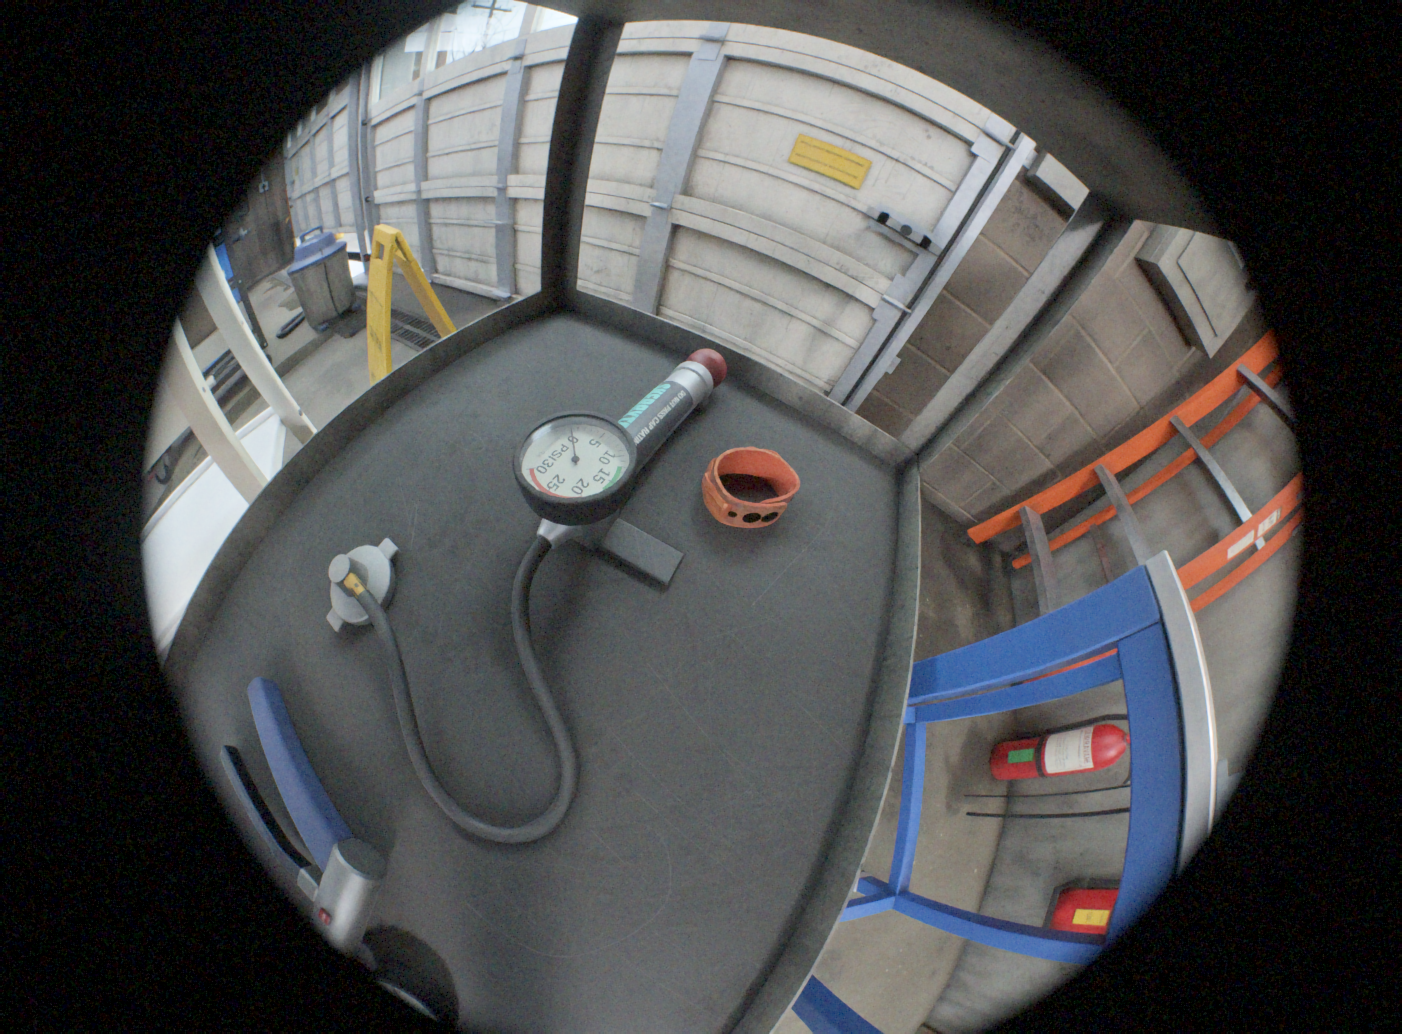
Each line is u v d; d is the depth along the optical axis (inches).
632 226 32.05
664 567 8.38
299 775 1.98
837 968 11.08
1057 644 5.13
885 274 27.43
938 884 17.04
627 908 3.84
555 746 5.57
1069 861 10.42
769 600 8.99
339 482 6.37
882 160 18.26
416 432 8.23
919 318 27.11
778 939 3.84
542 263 11.55
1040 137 2.53
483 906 2.78
